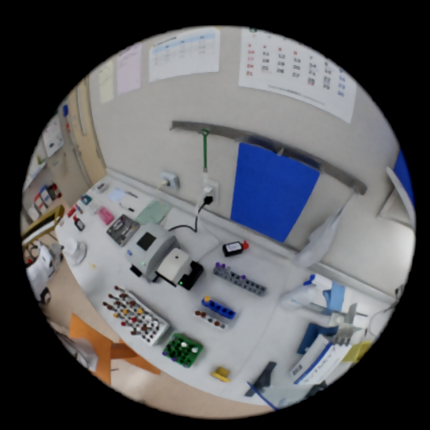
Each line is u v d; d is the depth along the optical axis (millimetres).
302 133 318
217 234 739
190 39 187
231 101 345
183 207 803
